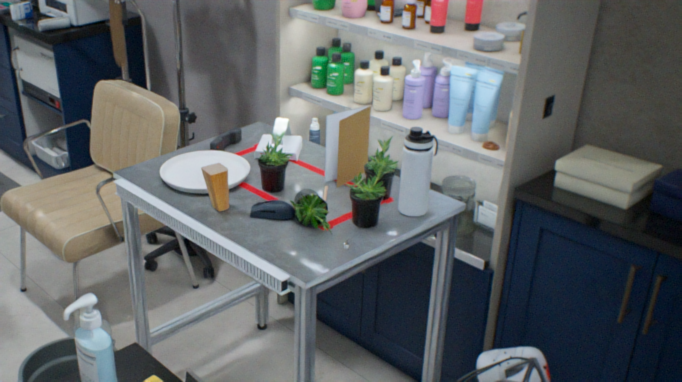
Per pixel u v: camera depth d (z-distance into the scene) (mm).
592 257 2144
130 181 2481
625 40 2210
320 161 2546
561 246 2206
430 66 2634
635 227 2024
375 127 2994
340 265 2012
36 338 3239
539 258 2274
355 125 2343
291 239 2133
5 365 3099
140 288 2743
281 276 1986
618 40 2225
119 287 3535
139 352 1381
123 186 2459
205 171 2240
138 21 4000
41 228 3095
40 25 3789
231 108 3703
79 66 3903
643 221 2048
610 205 2126
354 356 3054
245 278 3553
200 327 3254
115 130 3317
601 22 2245
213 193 2259
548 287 2283
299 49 2899
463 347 2591
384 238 2117
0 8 4105
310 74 2978
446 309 2431
